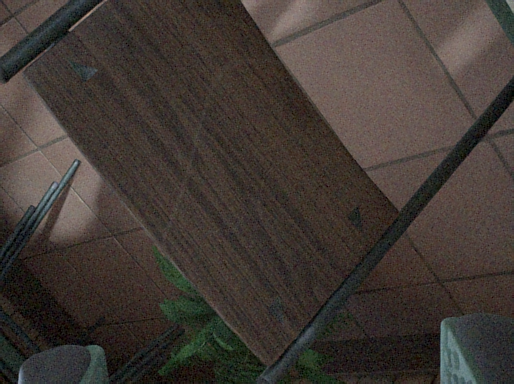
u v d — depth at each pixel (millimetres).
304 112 822
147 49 738
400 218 858
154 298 2603
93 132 716
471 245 1799
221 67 778
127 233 2443
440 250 1855
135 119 736
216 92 776
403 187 1789
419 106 1629
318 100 1749
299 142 818
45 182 2482
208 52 770
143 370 2347
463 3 1443
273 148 805
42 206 2236
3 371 2145
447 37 1501
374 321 2134
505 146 1592
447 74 1553
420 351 2020
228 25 780
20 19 2056
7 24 2092
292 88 817
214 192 775
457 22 1472
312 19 1622
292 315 798
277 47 1712
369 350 2143
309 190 820
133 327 2795
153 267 2491
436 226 1814
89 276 2717
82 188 2404
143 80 738
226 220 780
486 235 1760
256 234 792
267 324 788
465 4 1442
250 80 794
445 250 1848
